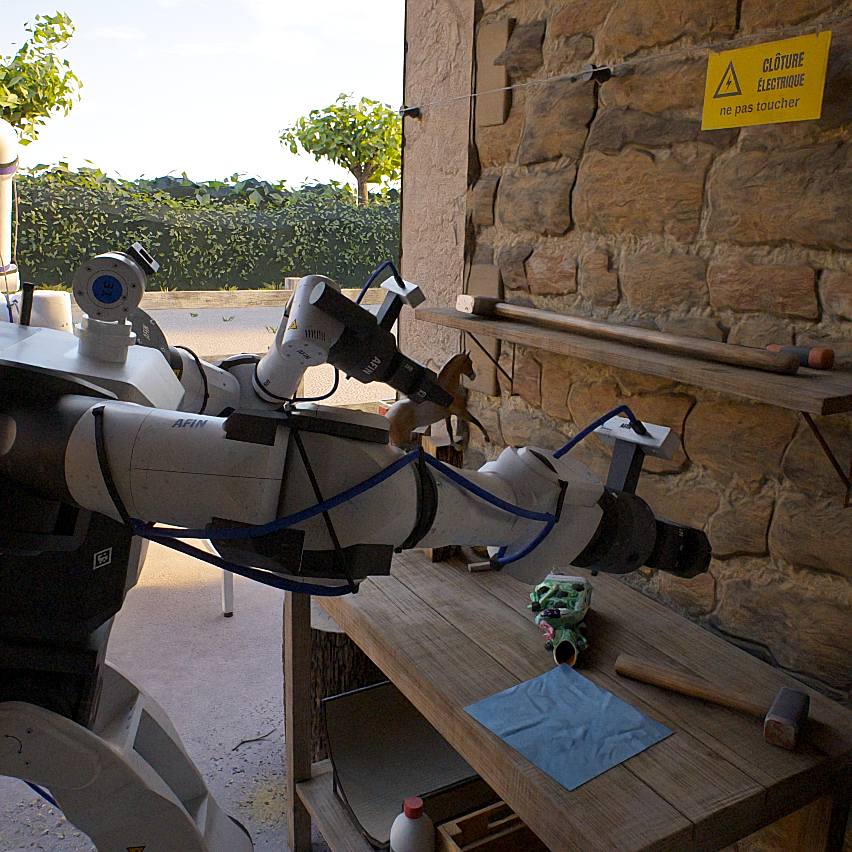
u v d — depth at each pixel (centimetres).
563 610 128.6
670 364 111.9
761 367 108.1
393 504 59.0
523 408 181.1
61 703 91.6
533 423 177.5
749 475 130.0
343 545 58.2
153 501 58.8
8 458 62.5
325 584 58.5
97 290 81.4
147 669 264.0
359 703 184.5
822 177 112.7
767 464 126.4
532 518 67.9
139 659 269.7
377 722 186.3
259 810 202.9
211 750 225.1
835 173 110.9
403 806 148.8
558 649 126.2
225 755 223.2
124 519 59.7
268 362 122.8
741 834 102.3
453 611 139.1
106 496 60.4
